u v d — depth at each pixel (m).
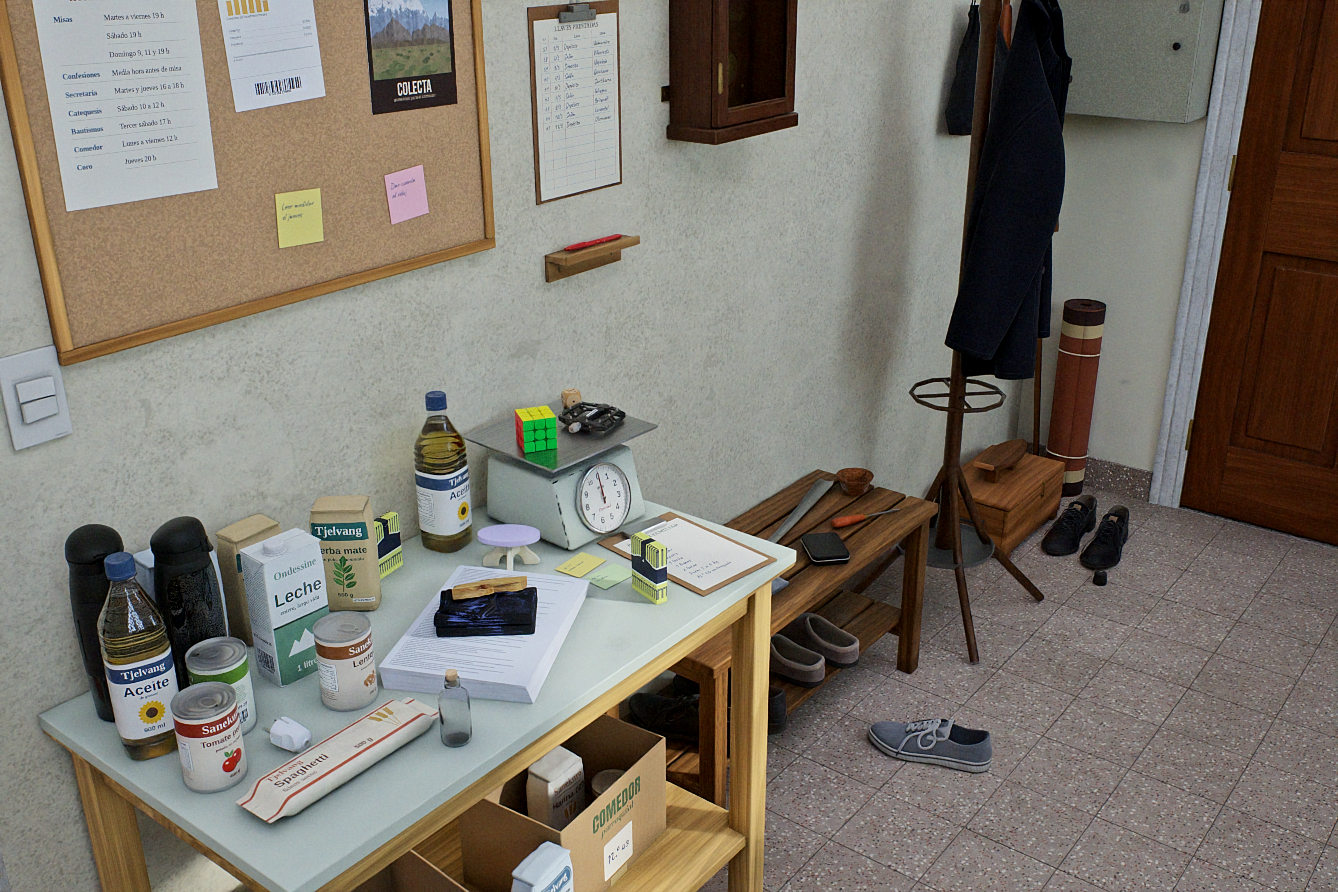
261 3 1.703
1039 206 2.880
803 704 3.058
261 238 1.790
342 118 1.849
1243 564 3.688
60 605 1.693
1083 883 2.494
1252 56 3.503
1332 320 3.591
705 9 2.326
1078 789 2.758
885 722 2.907
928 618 3.422
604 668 1.783
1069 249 3.991
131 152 1.610
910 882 2.500
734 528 2.919
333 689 1.680
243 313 1.787
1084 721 2.987
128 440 1.714
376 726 1.608
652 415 2.639
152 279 1.674
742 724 2.211
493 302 2.196
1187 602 3.490
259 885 1.426
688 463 2.785
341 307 1.942
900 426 3.578
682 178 2.531
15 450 1.588
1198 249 3.742
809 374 3.109
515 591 1.872
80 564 1.582
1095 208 3.901
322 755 1.554
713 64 2.352
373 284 1.980
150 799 1.540
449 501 2.065
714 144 2.393
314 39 1.780
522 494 2.127
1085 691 3.100
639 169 2.420
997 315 2.957
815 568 2.741
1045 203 2.879
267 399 1.875
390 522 2.019
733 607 1.990
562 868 1.982
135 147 1.612
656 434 2.666
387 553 2.027
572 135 2.246
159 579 1.623
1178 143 3.692
